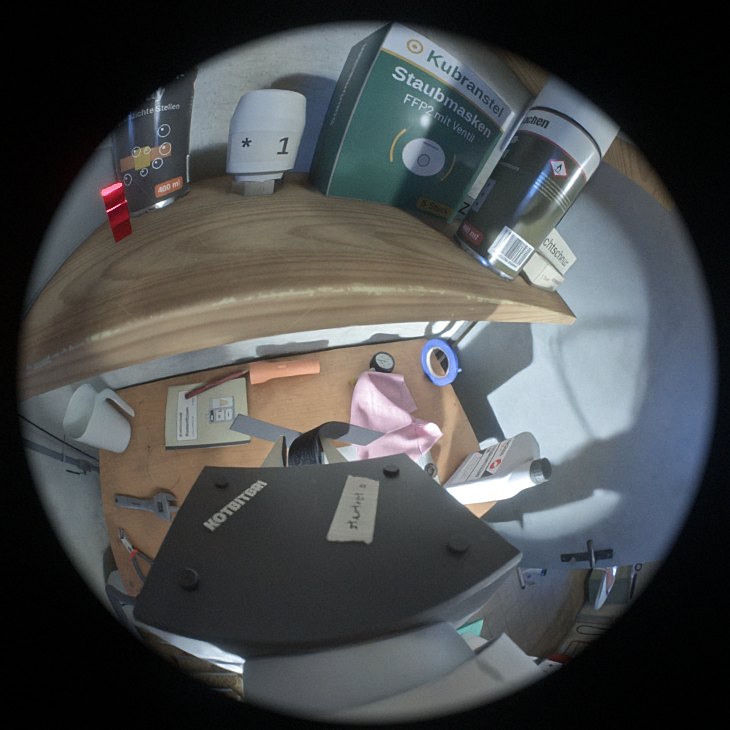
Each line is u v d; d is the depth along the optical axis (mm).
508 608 759
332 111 78
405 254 96
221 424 368
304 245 76
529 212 88
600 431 308
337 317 79
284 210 93
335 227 93
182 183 77
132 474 225
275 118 53
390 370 542
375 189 130
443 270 101
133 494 205
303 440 159
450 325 690
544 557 392
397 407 495
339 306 74
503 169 81
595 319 303
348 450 433
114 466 205
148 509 204
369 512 56
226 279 56
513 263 124
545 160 53
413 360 615
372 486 70
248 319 62
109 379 255
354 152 95
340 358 544
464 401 781
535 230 96
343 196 128
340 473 78
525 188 77
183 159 60
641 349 193
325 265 72
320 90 80
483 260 133
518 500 553
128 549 125
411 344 646
